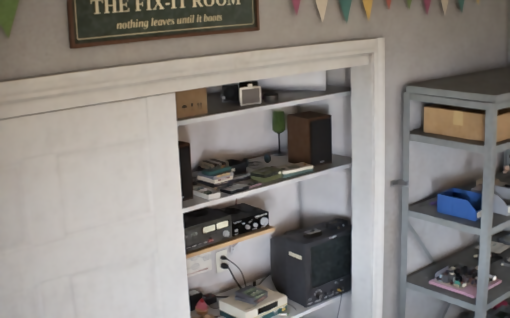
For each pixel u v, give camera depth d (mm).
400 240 3250
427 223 3374
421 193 3301
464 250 3575
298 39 2635
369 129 3007
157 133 2325
